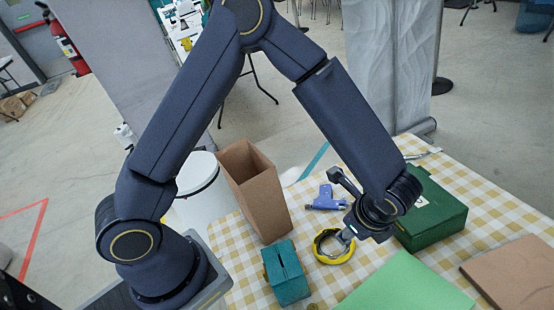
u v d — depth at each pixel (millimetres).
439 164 890
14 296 158
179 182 1389
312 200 909
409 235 669
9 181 3210
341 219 828
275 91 3250
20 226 2516
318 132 2467
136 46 1697
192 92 341
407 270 666
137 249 403
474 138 1970
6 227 2557
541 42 2653
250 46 339
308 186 959
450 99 2356
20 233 2440
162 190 380
